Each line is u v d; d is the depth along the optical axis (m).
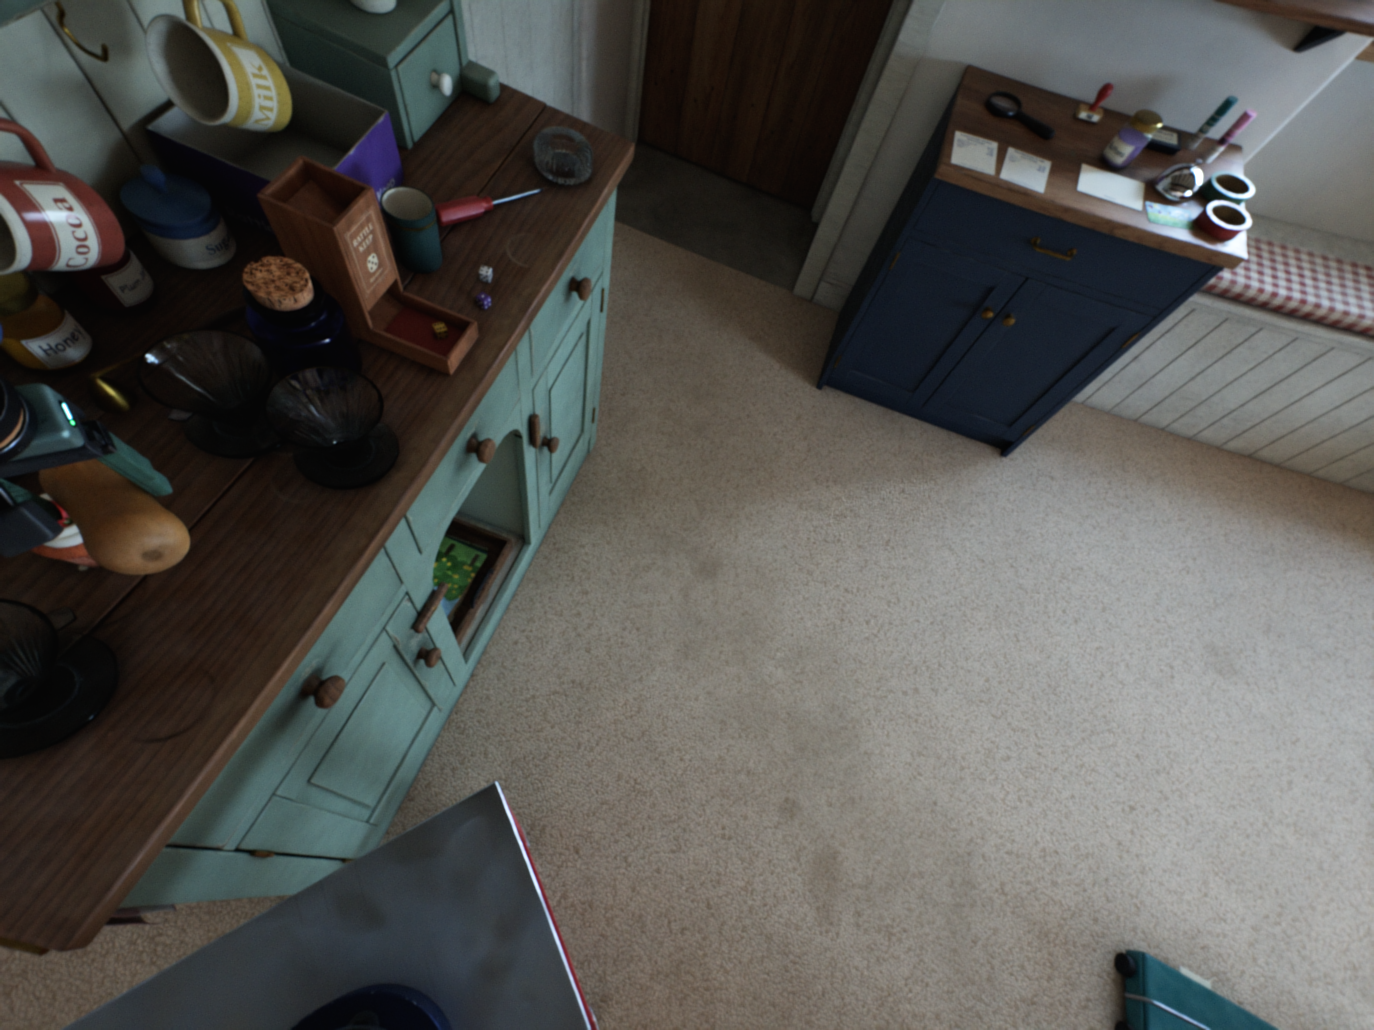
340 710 0.905
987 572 1.975
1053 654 1.880
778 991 1.390
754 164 2.563
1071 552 2.062
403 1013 0.582
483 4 1.473
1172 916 1.609
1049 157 1.609
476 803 0.701
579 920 1.382
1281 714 1.914
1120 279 1.644
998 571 1.983
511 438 1.269
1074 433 2.306
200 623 0.687
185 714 0.647
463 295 0.953
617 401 2.037
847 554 1.919
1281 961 1.611
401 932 0.643
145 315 0.843
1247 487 2.306
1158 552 2.117
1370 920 1.693
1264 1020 1.549
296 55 1.012
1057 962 1.516
